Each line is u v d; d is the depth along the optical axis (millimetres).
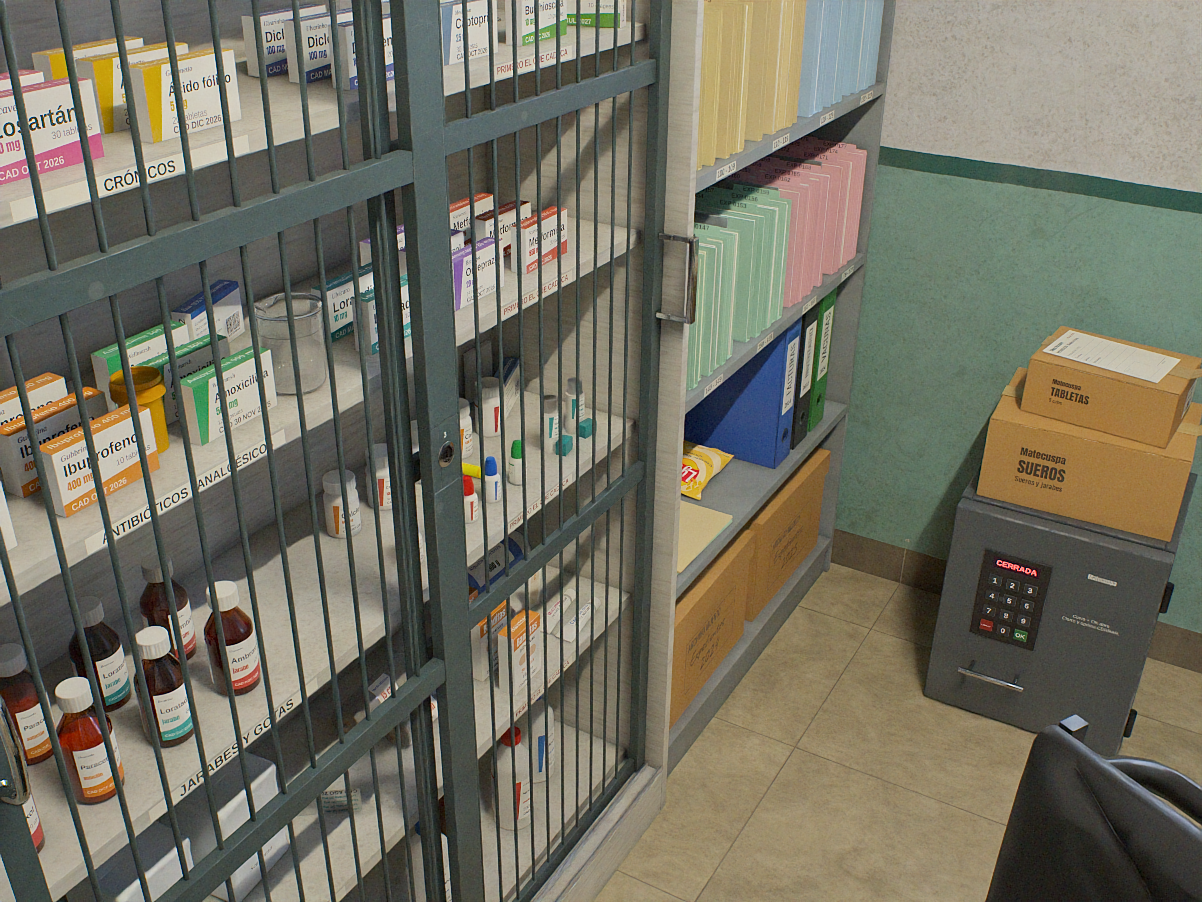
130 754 1205
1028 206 2386
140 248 889
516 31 1296
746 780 2304
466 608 1439
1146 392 2117
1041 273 2427
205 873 1135
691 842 2163
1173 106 2177
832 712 2482
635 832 2139
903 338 2642
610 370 1699
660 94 1603
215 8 902
